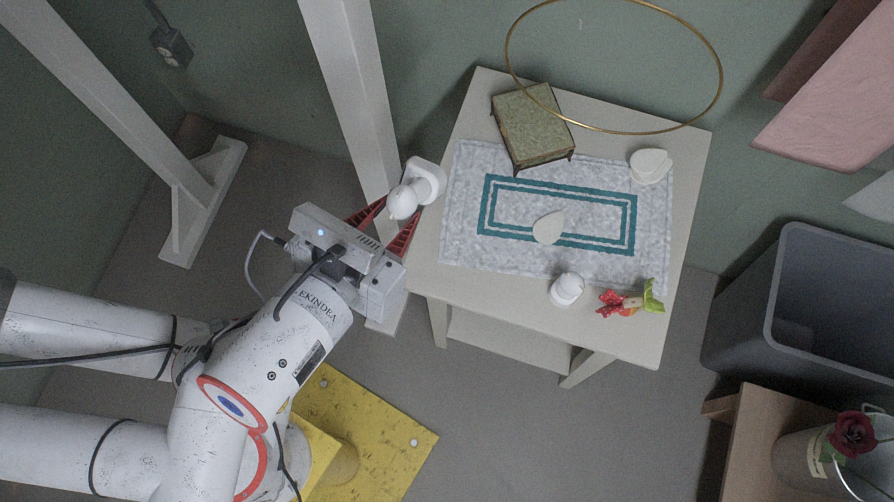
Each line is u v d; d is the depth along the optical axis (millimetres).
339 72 889
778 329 1810
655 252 1104
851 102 827
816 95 837
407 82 1428
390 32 1272
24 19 1079
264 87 1682
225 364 565
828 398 1717
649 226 1118
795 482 1349
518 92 1140
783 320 1817
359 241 589
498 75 1219
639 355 1052
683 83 1129
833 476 1166
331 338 622
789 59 994
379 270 654
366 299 661
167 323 868
